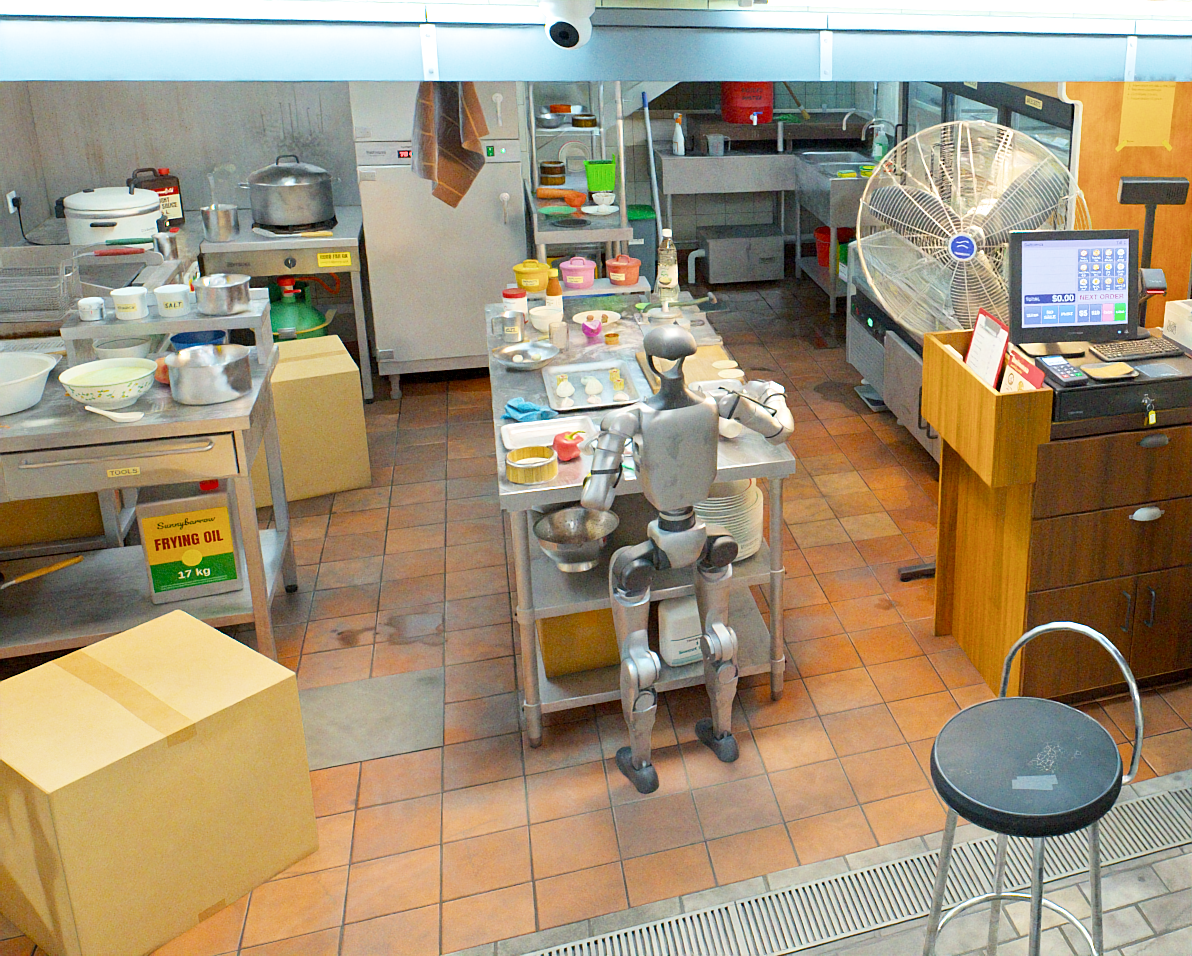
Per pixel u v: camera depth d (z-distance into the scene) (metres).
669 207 7.649
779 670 3.636
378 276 5.597
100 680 2.798
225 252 5.341
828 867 3.024
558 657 3.497
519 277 4.582
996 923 2.609
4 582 3.525
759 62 2.398
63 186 5.652
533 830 3.101
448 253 5.684
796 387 6.249
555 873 2.963
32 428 3.236
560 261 6.894
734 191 7.763
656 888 2.931
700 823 3.156
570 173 6.850
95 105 5.608
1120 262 3.542
